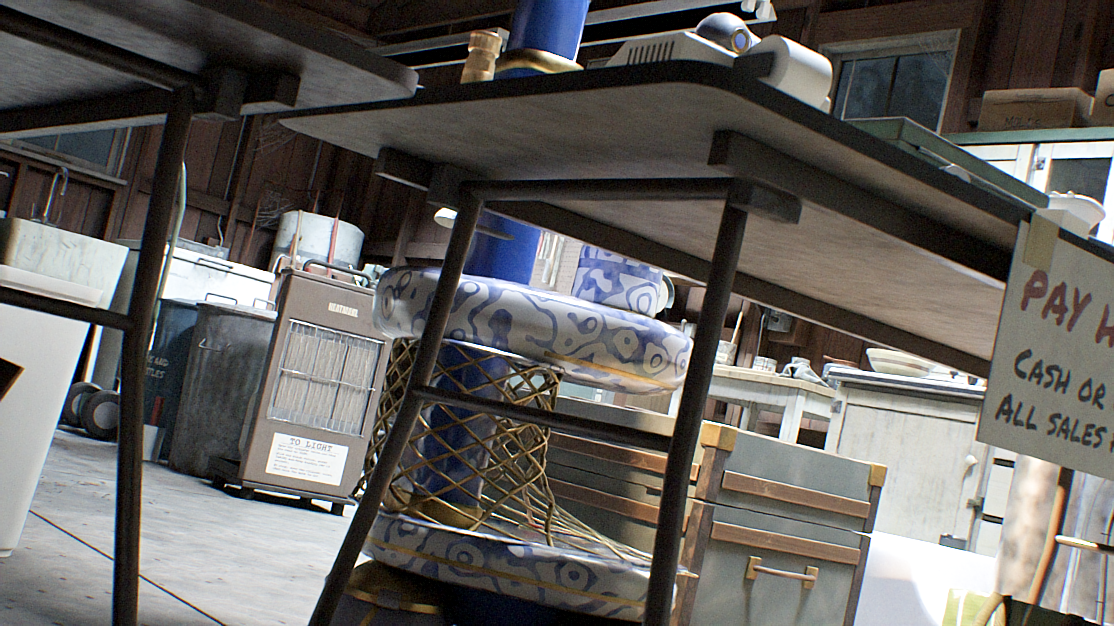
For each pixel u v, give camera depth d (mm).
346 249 7960
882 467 2963
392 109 1438
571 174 1573
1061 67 5013
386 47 7016
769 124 1156
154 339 5350
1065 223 1509
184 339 5227
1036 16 5149
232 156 8165
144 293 1378
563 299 2023
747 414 5572
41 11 1348
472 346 1965
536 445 2022
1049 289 1367
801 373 4901
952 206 1305
